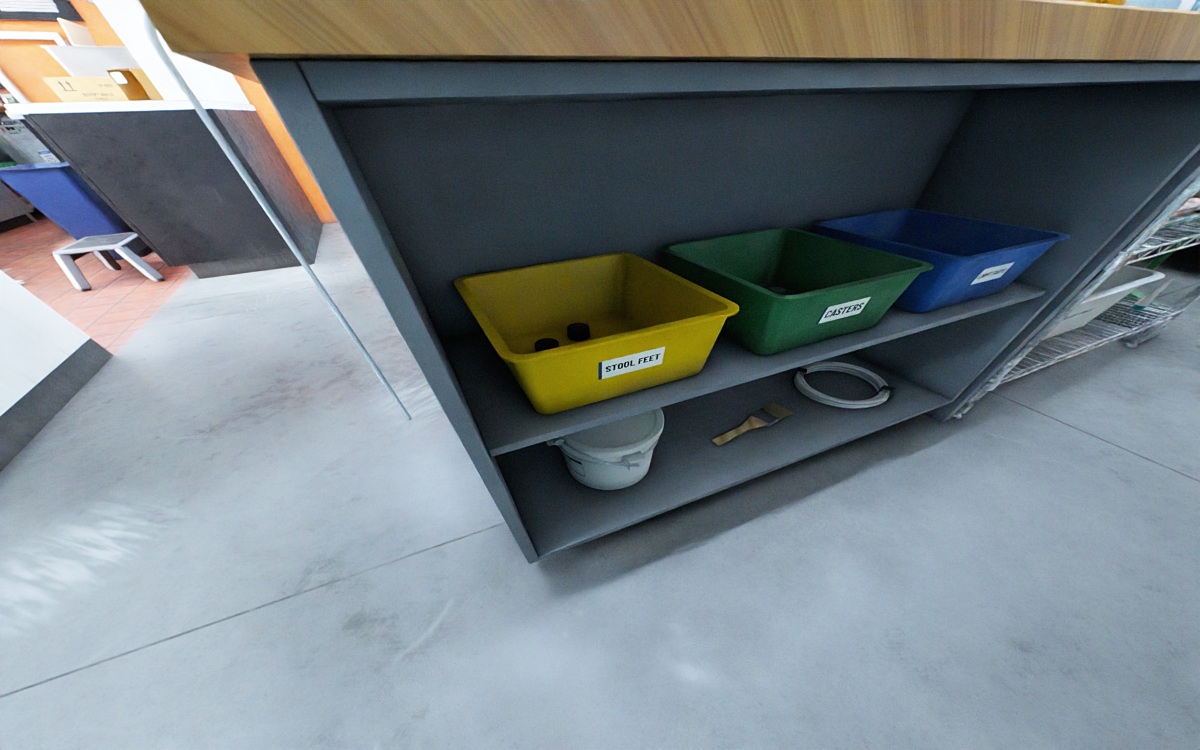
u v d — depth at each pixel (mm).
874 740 536
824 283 695
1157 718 547
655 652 630
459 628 667
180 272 2272
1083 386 1164
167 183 1860
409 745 546
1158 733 534
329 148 200
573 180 554
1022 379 1201
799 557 754
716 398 1001
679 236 689
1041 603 674
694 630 655
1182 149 564
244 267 2207
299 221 2426
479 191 517
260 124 2549
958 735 538
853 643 632
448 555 777
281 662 633
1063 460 933
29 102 2236
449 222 529
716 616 671
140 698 599
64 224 2304
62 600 725
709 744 538
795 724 552
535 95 219
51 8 2074
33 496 930
